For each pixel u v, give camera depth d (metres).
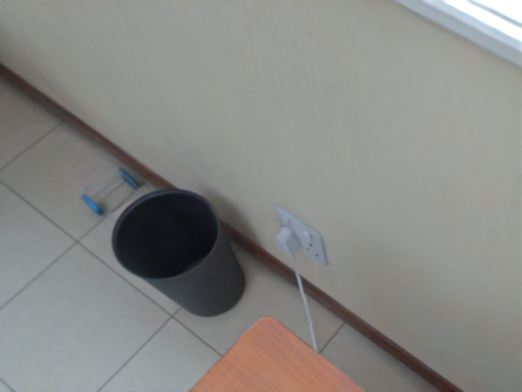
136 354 1.086
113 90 0.858
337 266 0.854
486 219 0.445
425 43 0.324
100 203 1.233
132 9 0.558
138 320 1.116
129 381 1.063
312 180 0.624
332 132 0.495
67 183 1.254
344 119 0.462
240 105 0.581
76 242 1.190
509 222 0.426
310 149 0.558
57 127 1.322
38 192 1.242
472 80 0.324
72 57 0.854
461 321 0.688
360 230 0.656
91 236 1.197
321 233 0.768
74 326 1.108
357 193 0.572
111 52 0.713
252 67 0.492
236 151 0.715
